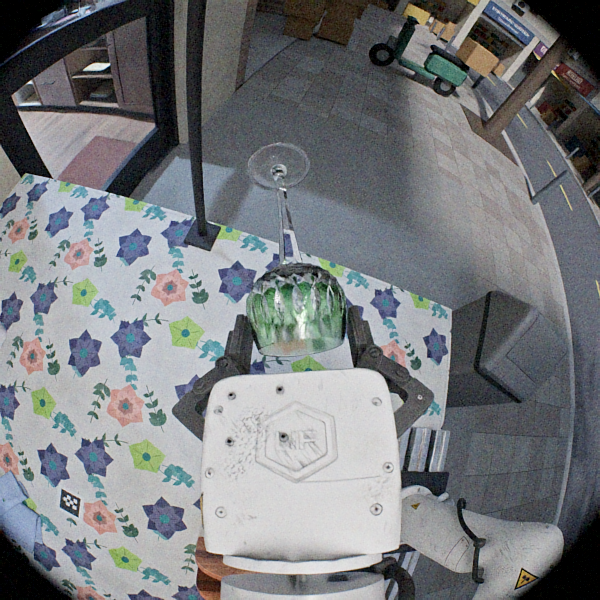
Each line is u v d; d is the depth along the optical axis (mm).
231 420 128
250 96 2026
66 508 280
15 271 398
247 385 143
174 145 1617
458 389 1014
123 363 413
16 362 345
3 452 270
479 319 946
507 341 739
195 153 324
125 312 444
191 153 324
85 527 277
